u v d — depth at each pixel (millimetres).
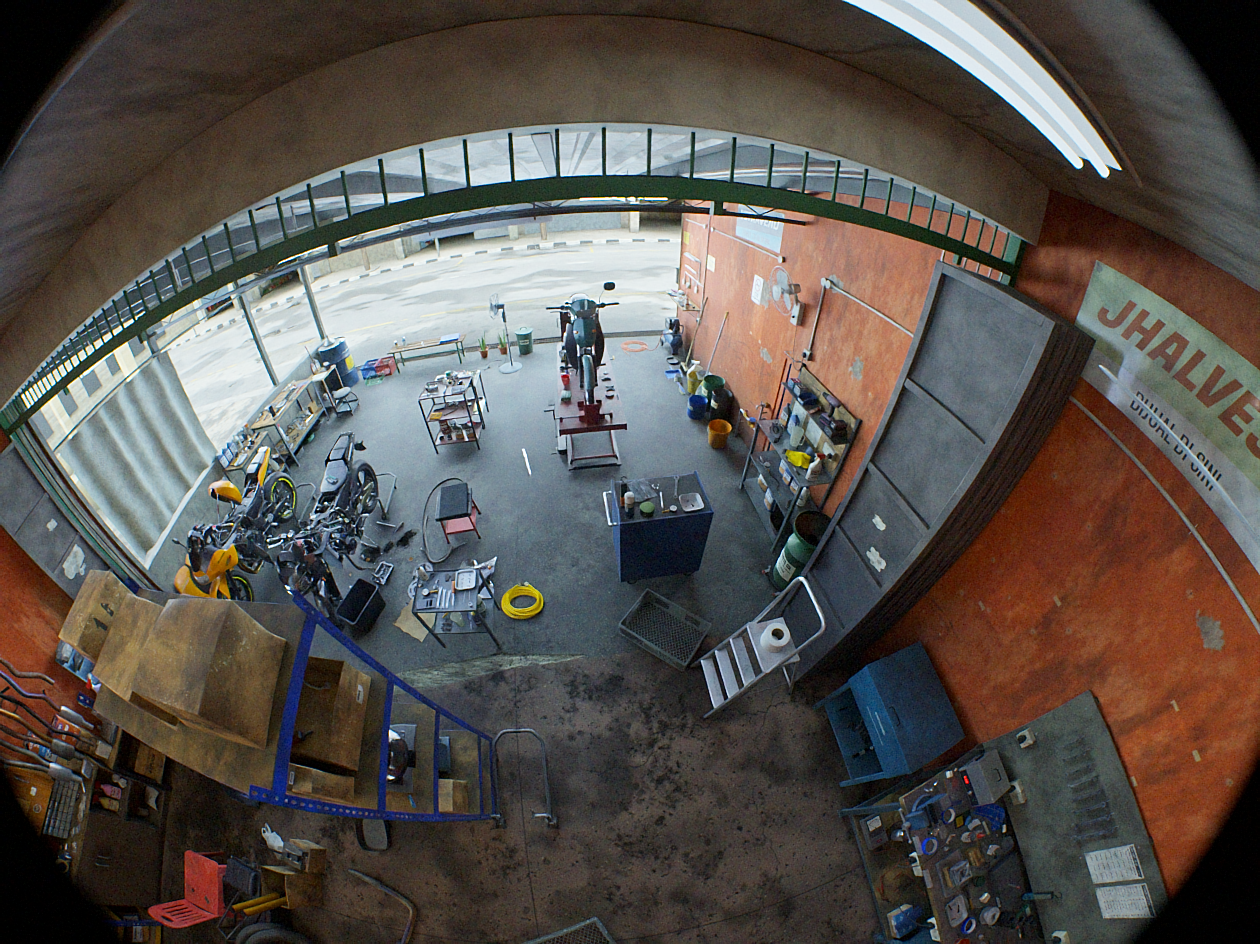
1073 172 453
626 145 1559
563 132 810
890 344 2132
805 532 2836
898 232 979
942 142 697
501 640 2833
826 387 2948
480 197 801
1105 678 636
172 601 554
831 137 728
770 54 571
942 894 670
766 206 917
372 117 546
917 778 1645
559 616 3027
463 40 475
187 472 2599
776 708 2403
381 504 3652
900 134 701
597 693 2543
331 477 3001
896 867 1201
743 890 1399
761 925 1174
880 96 625
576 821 1819
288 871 910
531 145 1392
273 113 427
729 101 666
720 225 4431
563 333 5219
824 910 1171
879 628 2079
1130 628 576
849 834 1579
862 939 906
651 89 637
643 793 1982
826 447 2947
